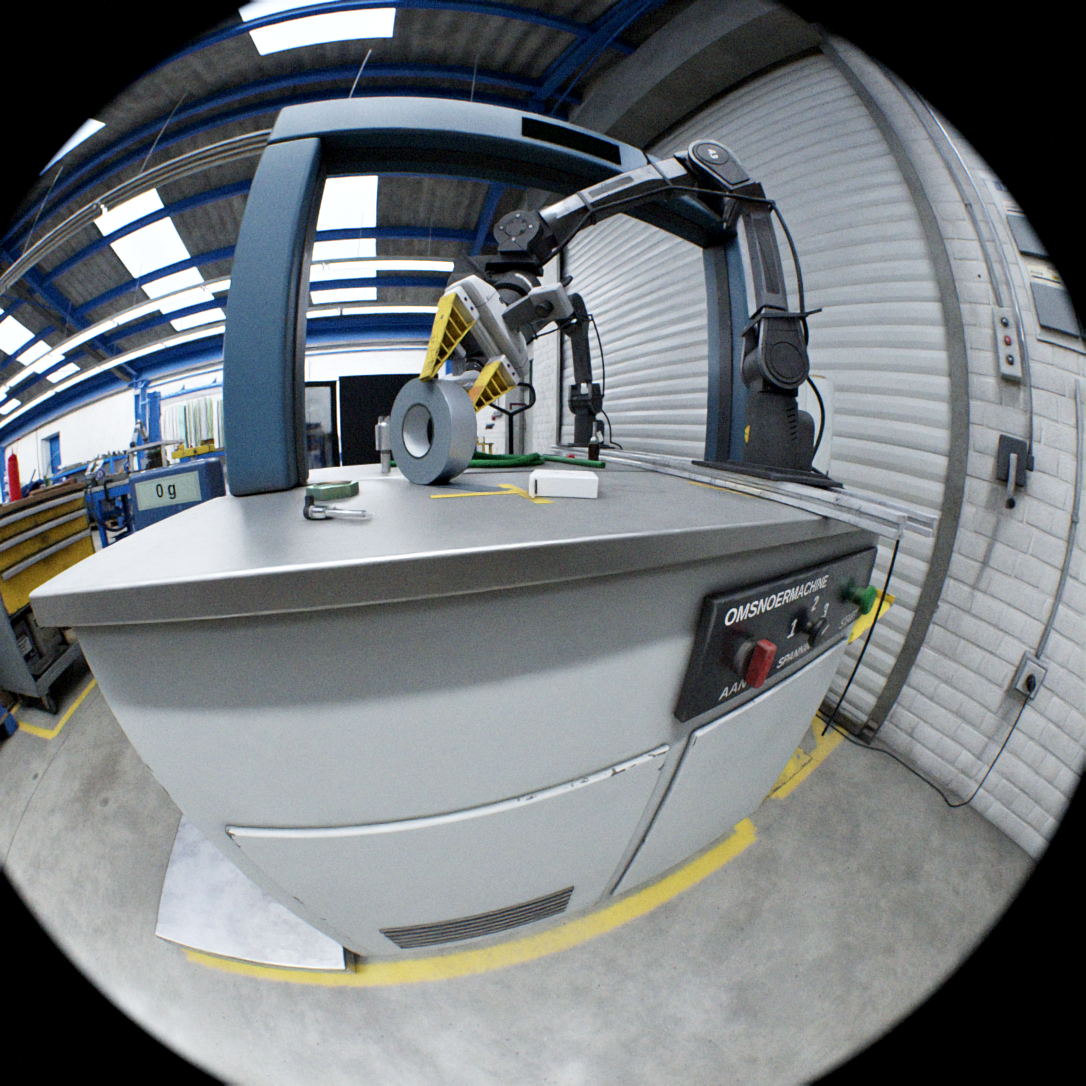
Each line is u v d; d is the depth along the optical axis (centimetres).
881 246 43.9
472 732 19.2
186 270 248.2
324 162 22.4
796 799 63.3
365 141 21.6
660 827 33.1
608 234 178.0
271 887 18.6
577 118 119.9
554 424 307.2
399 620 15.7
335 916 21.4
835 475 88.1
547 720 20.8
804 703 38.0
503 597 17.2
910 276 40.0
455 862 22.4
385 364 566.7
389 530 16.4
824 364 83.0
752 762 37.1
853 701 80.7
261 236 21.6
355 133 19.7
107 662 10.4
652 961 34.1
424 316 525.3
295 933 31.0
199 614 10.6
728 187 22.1
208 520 19.8
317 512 18.4
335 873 19.0
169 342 317.8
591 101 101.2
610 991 29.2
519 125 24.3
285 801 16.5
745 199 21.9
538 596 17.8
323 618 14.5
